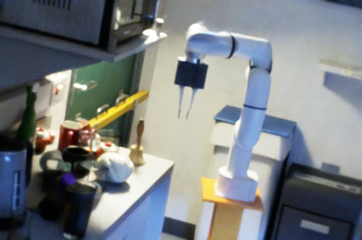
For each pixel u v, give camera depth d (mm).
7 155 2147
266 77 2709
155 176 2811
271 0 4204
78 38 2424
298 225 4119
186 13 4335
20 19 2460
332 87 4217
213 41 2714
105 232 2306
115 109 3797
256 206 2857
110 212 2434
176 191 4567
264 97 2716
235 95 4360
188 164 4514
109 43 2381
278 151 4016
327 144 4287
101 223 2345
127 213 2499
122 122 4207
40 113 2994
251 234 4163
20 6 2451
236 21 4274
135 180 2736
